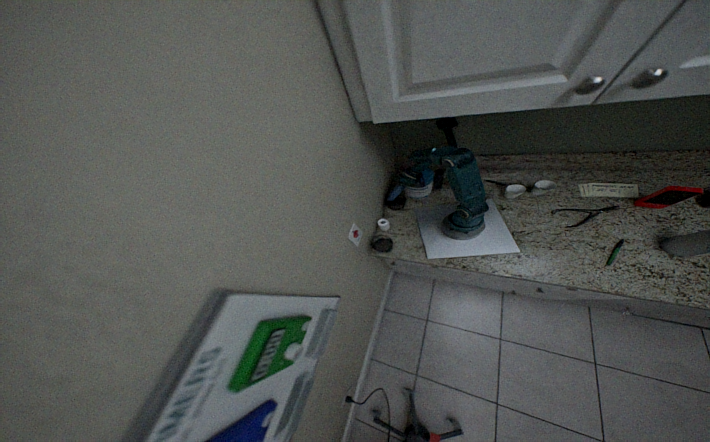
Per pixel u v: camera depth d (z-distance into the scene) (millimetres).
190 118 208
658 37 277
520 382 1198
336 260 615
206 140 225
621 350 1148
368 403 1348
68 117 142
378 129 733
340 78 445
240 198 278
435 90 417
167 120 191
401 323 1520
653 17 261
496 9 285
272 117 300
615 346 1162
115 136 164
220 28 217
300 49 324
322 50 373
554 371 1181
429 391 1292
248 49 248
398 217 972
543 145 789
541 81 358
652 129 646
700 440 945
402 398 1312
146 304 204
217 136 235
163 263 211
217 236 258
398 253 885
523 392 1176
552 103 386
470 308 1444
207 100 219
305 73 345
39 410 155
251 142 276
